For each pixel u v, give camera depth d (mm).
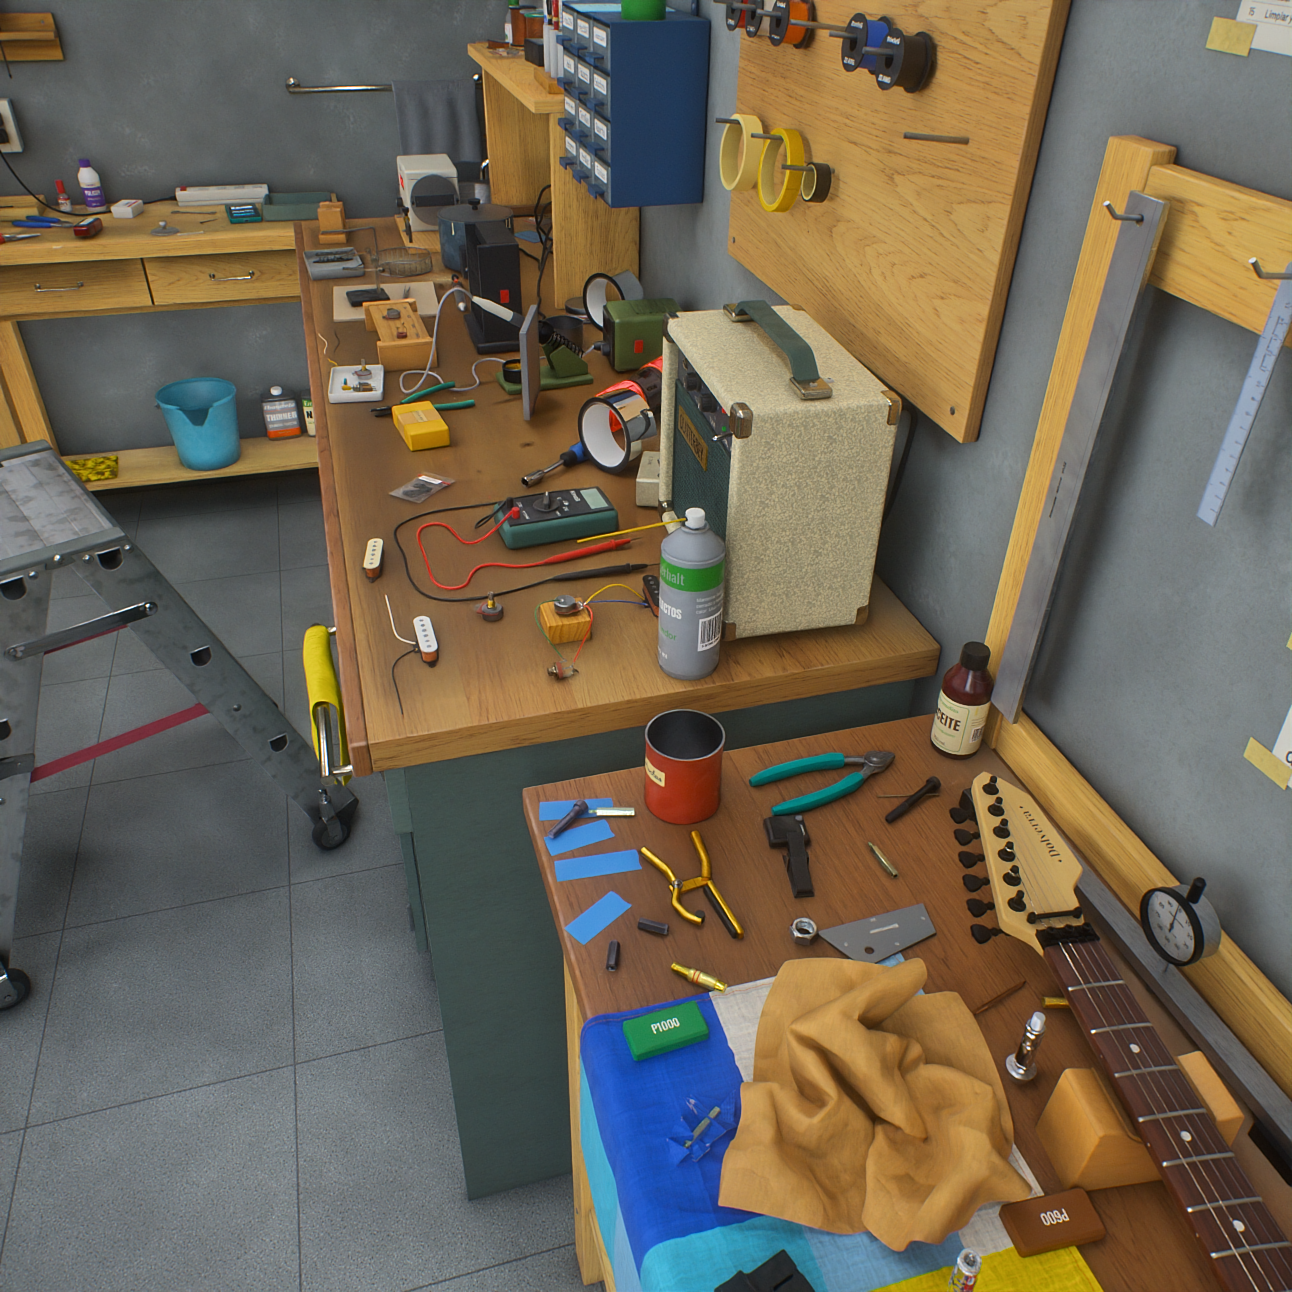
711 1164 739
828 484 1100
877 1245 697
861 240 1208
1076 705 991
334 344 1952
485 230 1898
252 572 3019
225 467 3145
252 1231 1562
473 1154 1535
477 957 1301
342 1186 1616
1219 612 808
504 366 1803
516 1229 1567
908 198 1101
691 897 932
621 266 2111
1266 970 818
